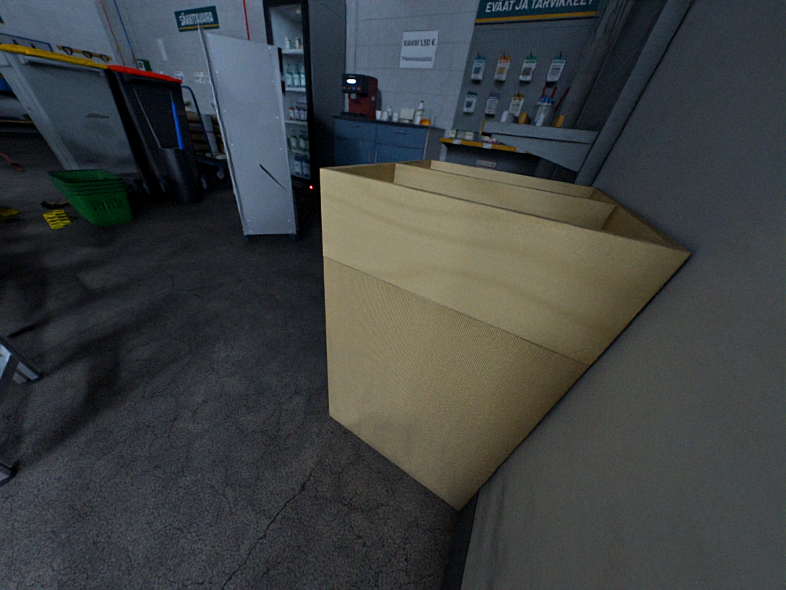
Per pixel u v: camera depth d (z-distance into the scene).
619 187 0.468
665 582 0.139
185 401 0.796
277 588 0.501
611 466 0.211
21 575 0.481
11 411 0.718
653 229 0.277
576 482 0.247
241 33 3.482
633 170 0.434
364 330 0.511
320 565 0.533
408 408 0.550
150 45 4.611
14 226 1.638
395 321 0.451
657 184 0.332
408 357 0.475
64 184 1.559
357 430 0.743
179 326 1.061
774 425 0.122
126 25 4.723
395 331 0.462
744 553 0.114
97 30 5.076
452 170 0.730
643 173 0.389
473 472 0.527
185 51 4.206
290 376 0.915
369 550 0.560
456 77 2.431
